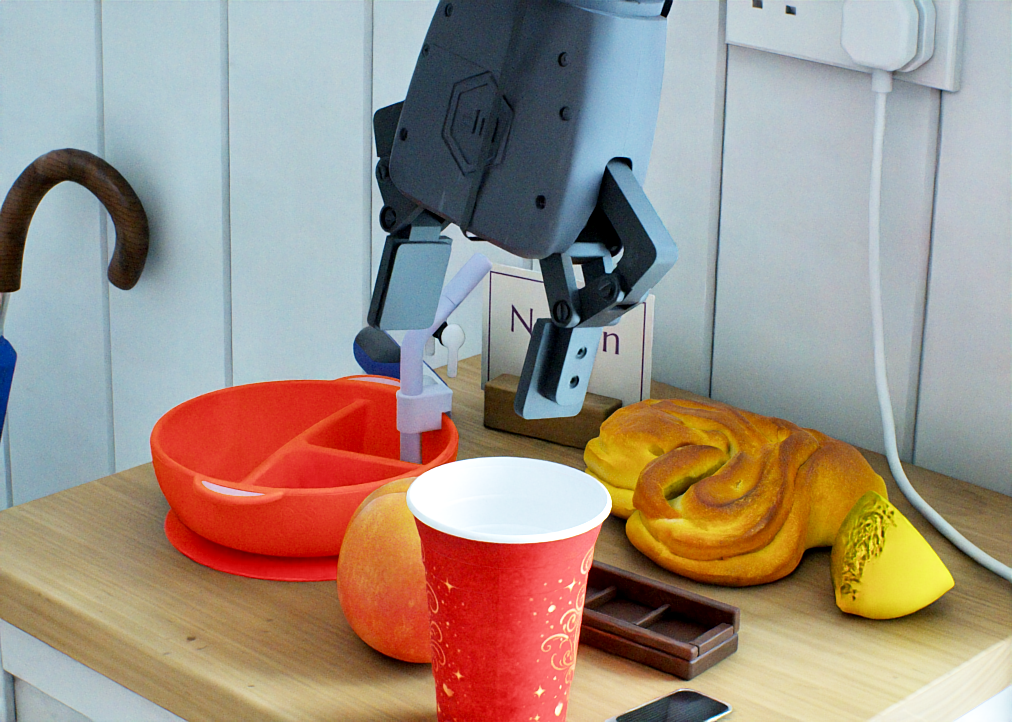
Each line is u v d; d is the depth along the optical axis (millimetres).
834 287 1275
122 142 1683
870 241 1220
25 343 1829
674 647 1018
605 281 884
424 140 928
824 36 1229
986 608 1093
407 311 979
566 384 910
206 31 1590
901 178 1228
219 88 1594
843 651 1049
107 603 1077
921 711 1016
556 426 1275
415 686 1009
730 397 1345
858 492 1148
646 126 895
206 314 1660
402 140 939
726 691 1011
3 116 1780
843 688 1015
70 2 1689
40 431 1843
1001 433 1221
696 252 1337
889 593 1062
